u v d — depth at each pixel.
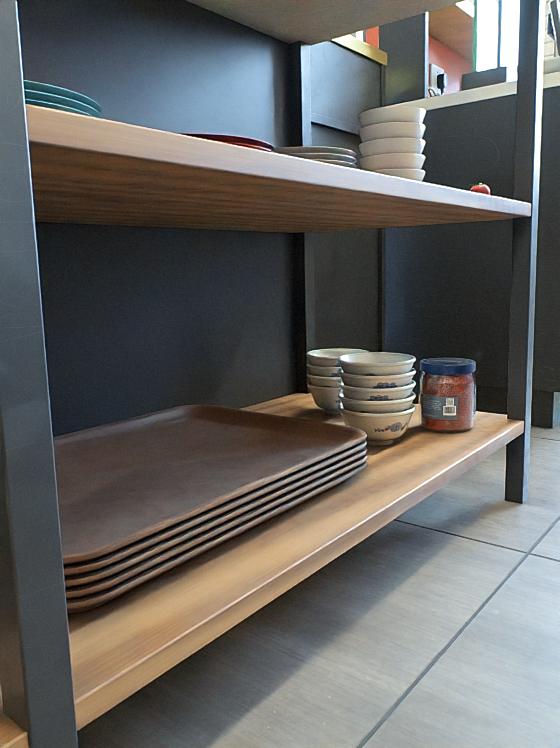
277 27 1.116
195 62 1.020
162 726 0.555
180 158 0.412
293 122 1.216
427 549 0.885
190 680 0.616
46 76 0.821
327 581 0.802
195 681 0.614
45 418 0.347
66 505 0.593
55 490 0.355
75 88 0.855
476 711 0.563
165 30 0.967
